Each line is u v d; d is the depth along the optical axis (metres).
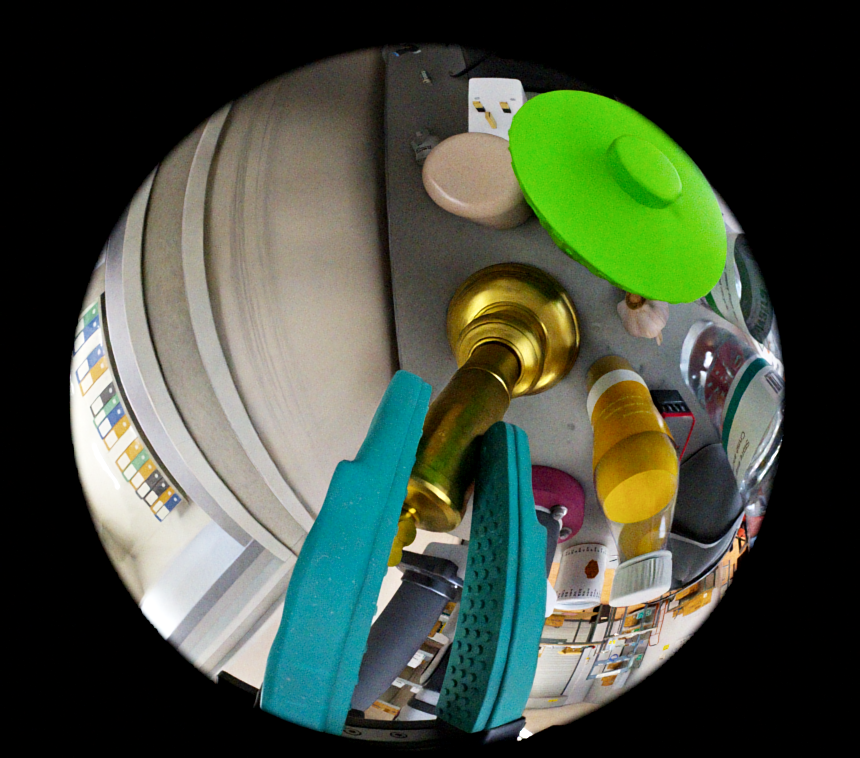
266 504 0.188
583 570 0.282
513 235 0.176
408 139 0.143
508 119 0.075
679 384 0.149
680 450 0.135
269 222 0.134
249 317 0.155
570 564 0.316
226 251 0.111
